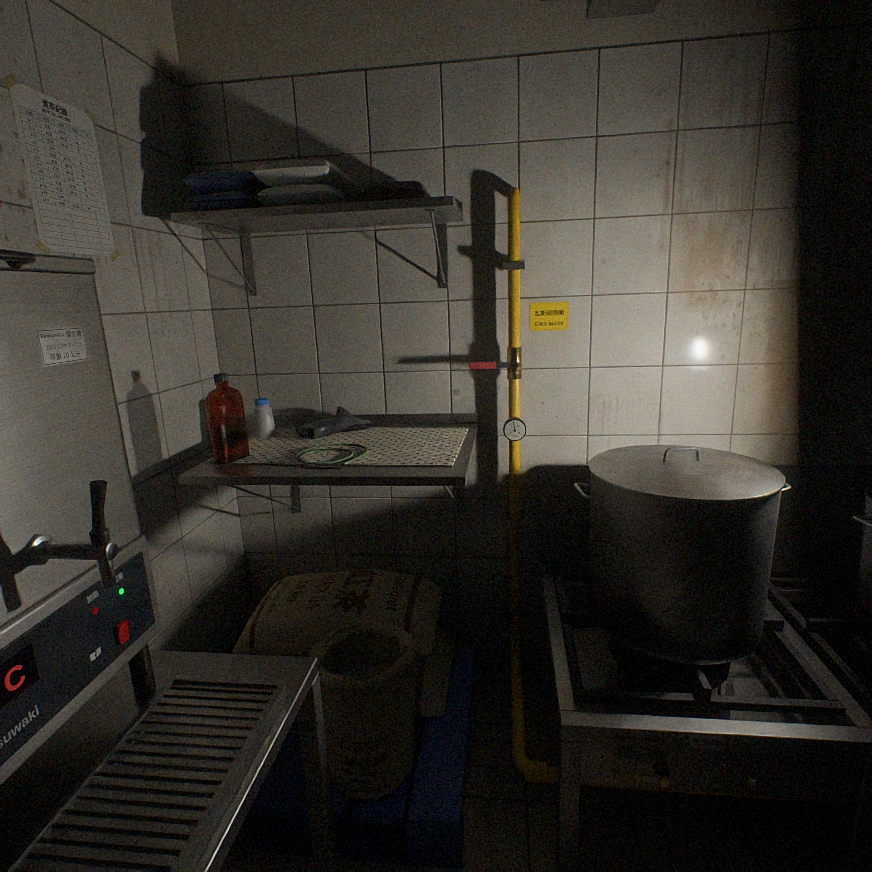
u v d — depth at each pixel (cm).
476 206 151.1
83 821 64.5
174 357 148.1
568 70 140.6
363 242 157.0
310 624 146.6
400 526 177.4
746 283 147.9
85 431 73.0
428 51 143.2
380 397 167.7
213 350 167.9
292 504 180.1
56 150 109.4
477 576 178.6
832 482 155.6
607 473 122.3
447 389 164.6
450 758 133.9
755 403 155.1
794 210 142.3
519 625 172.7
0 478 60.7
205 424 163.1
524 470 167.9
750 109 138.0
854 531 158.2
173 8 147.9
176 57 150.0
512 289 149.1
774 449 157.6
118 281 126.9
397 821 119.1
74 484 71.1
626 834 127.0
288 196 131.3
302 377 169.0
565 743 108.9
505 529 173.4
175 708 82.1
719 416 157.2
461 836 121.4
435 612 155.9
